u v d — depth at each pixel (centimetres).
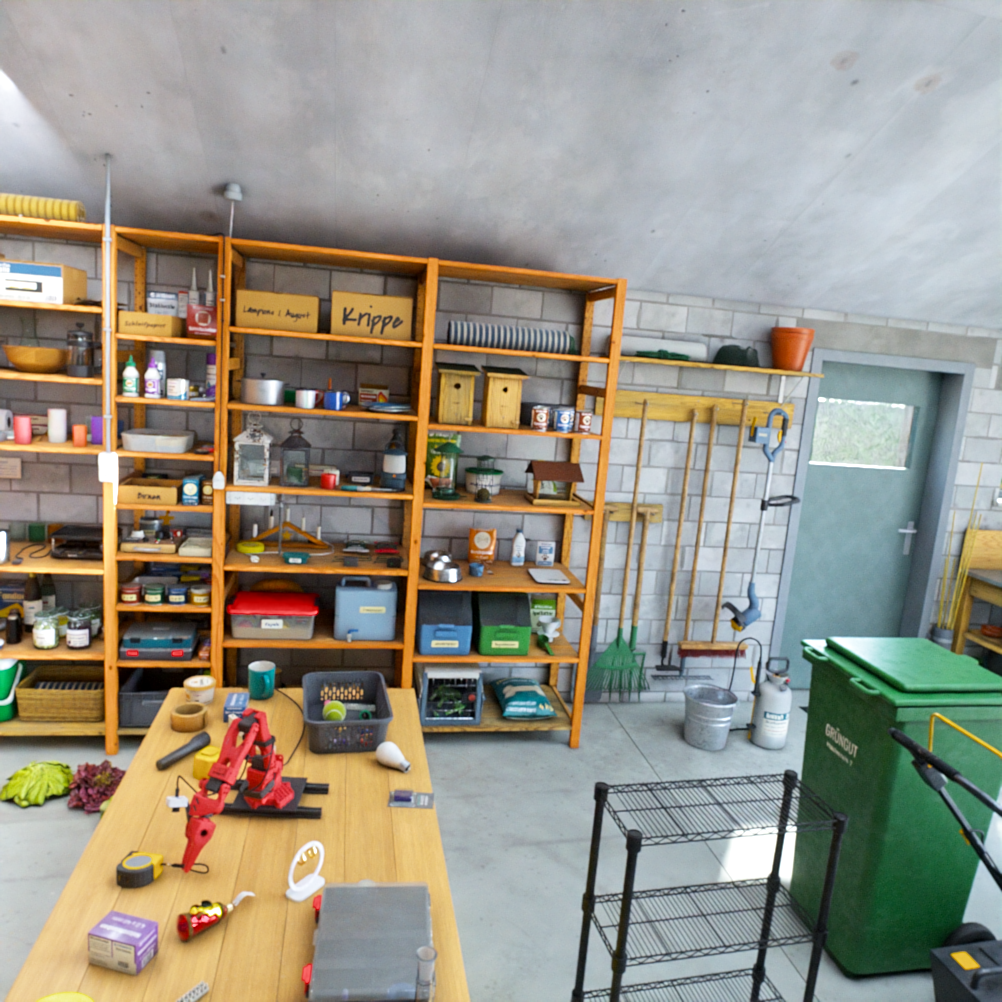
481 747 380.6
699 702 391.3
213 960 136.0
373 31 247.5
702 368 418.6
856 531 472.6
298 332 327.6
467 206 335.4
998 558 471.6
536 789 346.7
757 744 404.6
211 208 335.1
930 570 467.8
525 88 271.1
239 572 392.5
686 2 237.8
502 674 429.3
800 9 240.2
